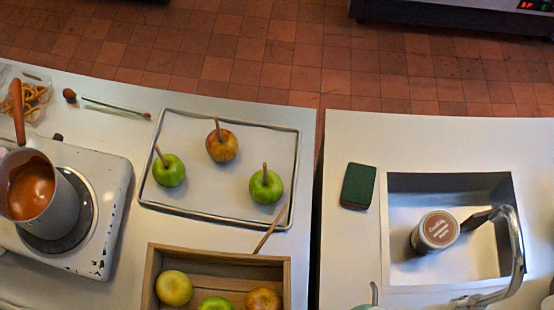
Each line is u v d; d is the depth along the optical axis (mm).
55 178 576
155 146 716
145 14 2282
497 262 901
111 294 616
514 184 926
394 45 2397
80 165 735
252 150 910
